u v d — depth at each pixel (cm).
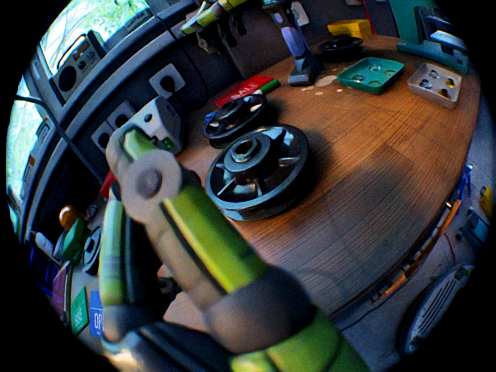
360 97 25.6
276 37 52.3
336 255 13.6
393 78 23.0
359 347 49.4
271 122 31.9
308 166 19.3
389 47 33.7
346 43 35.3
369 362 37.9
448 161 11.9
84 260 28.6
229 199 19.0
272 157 18.9
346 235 14.3
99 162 56.1
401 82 23.2
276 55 55.5
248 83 52.1
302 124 27.6
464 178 55.5
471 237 40.4
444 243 58.6
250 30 48.9
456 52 16.8
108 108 49.6
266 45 52.8
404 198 13.3
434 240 14.4
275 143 20.2
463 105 13.1
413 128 17.1
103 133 48.8
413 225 11.3
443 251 56.3
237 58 52.4
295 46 32.7
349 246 13.5
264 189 17.9
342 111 25.4
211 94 61.0
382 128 19.7
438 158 13.0
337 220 15.7
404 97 20.9
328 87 31.8
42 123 38.4
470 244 40.8
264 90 39.9
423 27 72.3
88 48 37.0
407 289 58.4
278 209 17.6
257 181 18.6
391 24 59.8
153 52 43.2
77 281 27.3
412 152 15.5
